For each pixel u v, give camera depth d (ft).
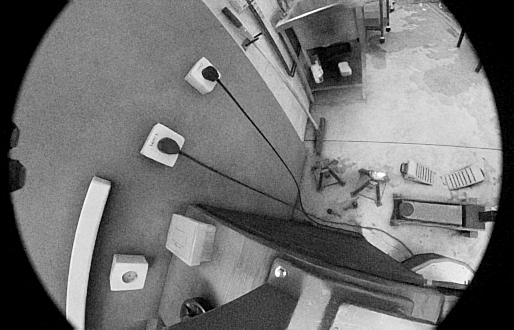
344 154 3.612
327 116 4.359
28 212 0.358
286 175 3.182
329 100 4.544
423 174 2.196
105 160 0.783
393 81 3.386
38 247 0.372
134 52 0.817
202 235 0.918
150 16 0.819
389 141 3.004
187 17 1.085
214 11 1.505
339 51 4.315
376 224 2.548
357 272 0.551
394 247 2.135
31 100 0.350
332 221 3.135
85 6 0.423
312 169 3.962
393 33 3.864
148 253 1.027
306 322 0.452
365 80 3.223
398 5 4.114
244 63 1.852
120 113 0.836
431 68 2.660
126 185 0.913
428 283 1.036
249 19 2.086
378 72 3.797
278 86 3.046
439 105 2.357
